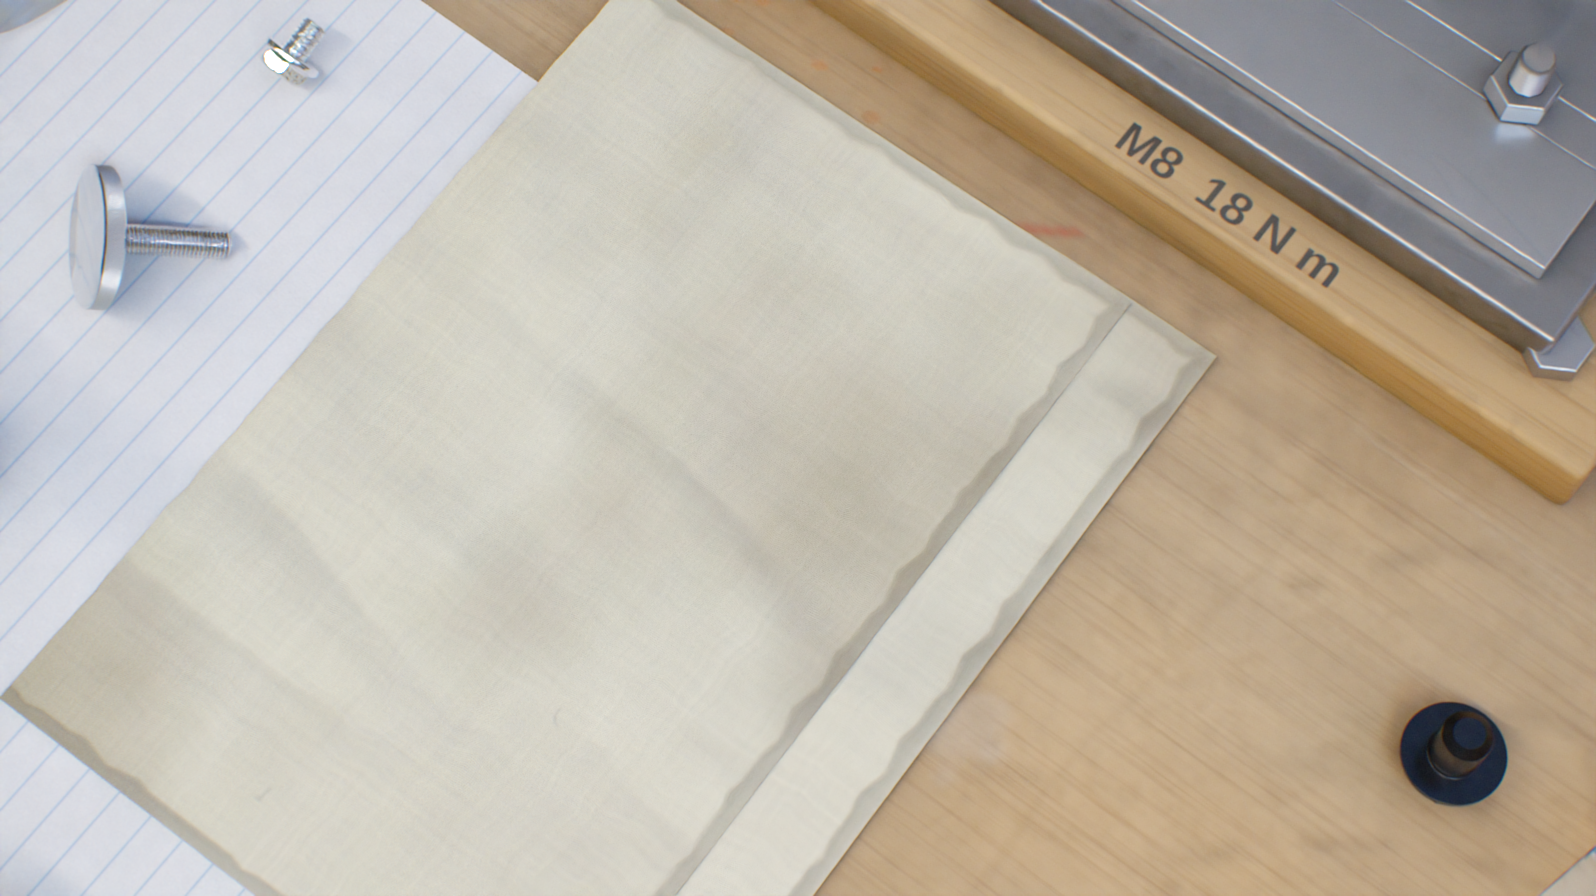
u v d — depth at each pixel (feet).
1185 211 1.964
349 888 1.835
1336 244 1.954
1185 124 1.972
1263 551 1.935
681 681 1.887
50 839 1.852
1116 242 2.018
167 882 1.842
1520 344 1.912
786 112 2.043
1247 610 1.920
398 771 1.863
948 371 1.970
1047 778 1.876
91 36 2.067
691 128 2.037
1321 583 1.927
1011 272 1.999
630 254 2.000
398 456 1.943
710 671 1.890
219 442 1.953
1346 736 1.888
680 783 1.863
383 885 1.836
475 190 2.015
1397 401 1.976
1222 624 1.916
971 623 1.908
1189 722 1.891
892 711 1.886
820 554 1.921
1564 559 1.935
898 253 2.003
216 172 2.028
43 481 1.942
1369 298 1.939
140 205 2.018
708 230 2.007
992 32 2.011
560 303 1.985
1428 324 1.933
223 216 2.015
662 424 1.953
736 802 1.859
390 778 1.861
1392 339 1.929
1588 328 1.933
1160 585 1.925
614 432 1.951
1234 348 1.989
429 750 1.868
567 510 1.930
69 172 2.027
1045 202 2.029
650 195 2.016
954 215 2.014
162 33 2.068
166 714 1.875
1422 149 1.918
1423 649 1.911
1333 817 1.868
